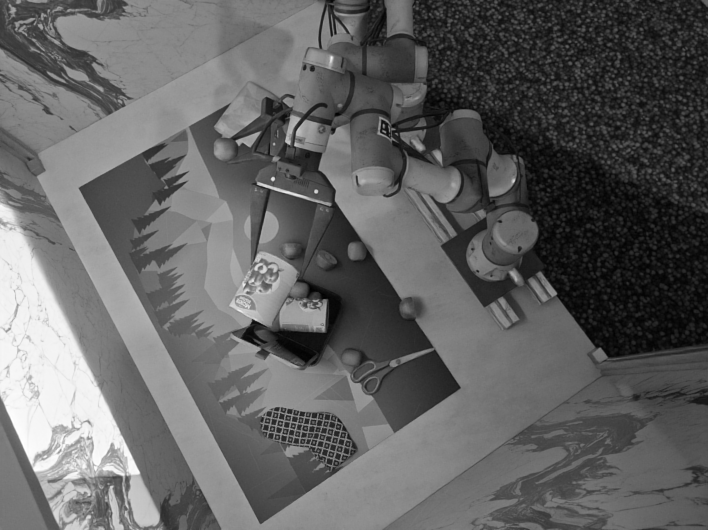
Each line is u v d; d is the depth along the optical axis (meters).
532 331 1.232
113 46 1.217
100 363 1.057
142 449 1.009
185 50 1.351
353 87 0.742
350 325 1.240
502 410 1.189
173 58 1.351
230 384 1.211
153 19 1.215
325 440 1.167
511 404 1.192
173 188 1.335
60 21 1.092
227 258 1.287
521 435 1.149
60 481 0.725
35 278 1.010
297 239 1.296
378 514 1.140
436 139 1.309
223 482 1.162
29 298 0.943
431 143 1.306
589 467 0.754
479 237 1.184
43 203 1.285
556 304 1.247
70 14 1.091
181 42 1.321
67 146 1.372
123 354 1.196
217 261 1.285
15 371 0.776
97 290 1.275
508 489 0.877
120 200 1.330
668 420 0.739
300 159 0.728
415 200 1.276
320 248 1.289
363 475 1.160
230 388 1.209
